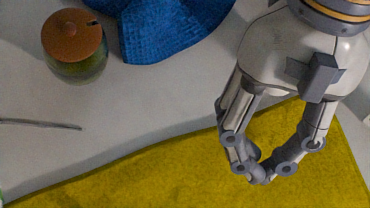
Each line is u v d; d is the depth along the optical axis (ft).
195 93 2.417
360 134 2.383
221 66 2.460
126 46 2.358
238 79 1.516
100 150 2.325
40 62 2.438
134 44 2.351
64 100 2.388
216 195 2.272
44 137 2.335
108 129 2.354
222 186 2.284
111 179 2.273
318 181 2.301
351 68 1.402
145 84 2.422
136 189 2.265
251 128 2.359
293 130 2.363
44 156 2.310
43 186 2.272
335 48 1.338
